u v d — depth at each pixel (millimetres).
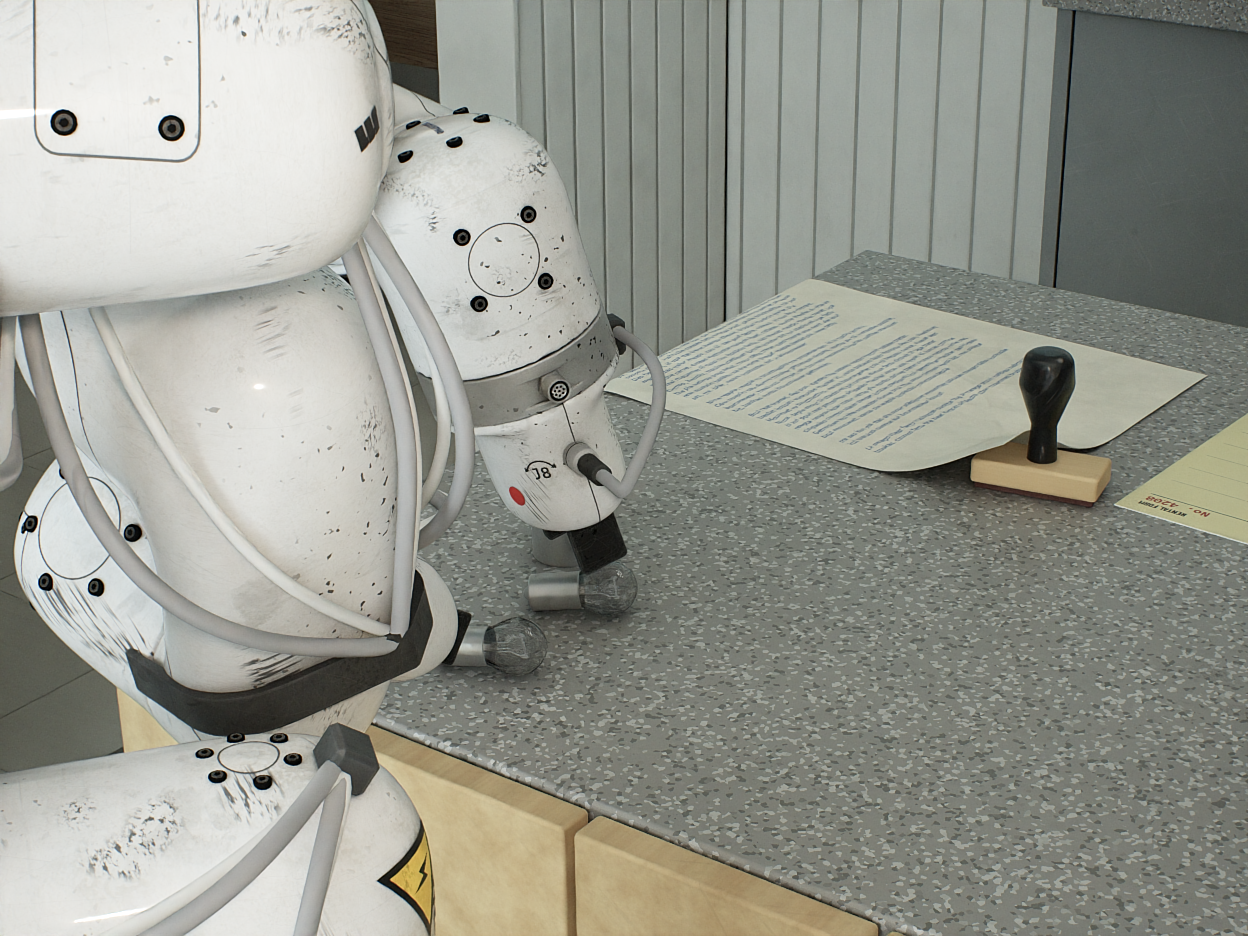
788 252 3199
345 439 561
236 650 588
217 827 508
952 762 799
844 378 1144
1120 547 960
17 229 421
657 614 907
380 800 529
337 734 524
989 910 715
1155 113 2347
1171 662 865
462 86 2807
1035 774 791
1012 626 894
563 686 853
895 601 915
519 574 942
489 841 791
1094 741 811
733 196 3224
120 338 557
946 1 2908
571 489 841
